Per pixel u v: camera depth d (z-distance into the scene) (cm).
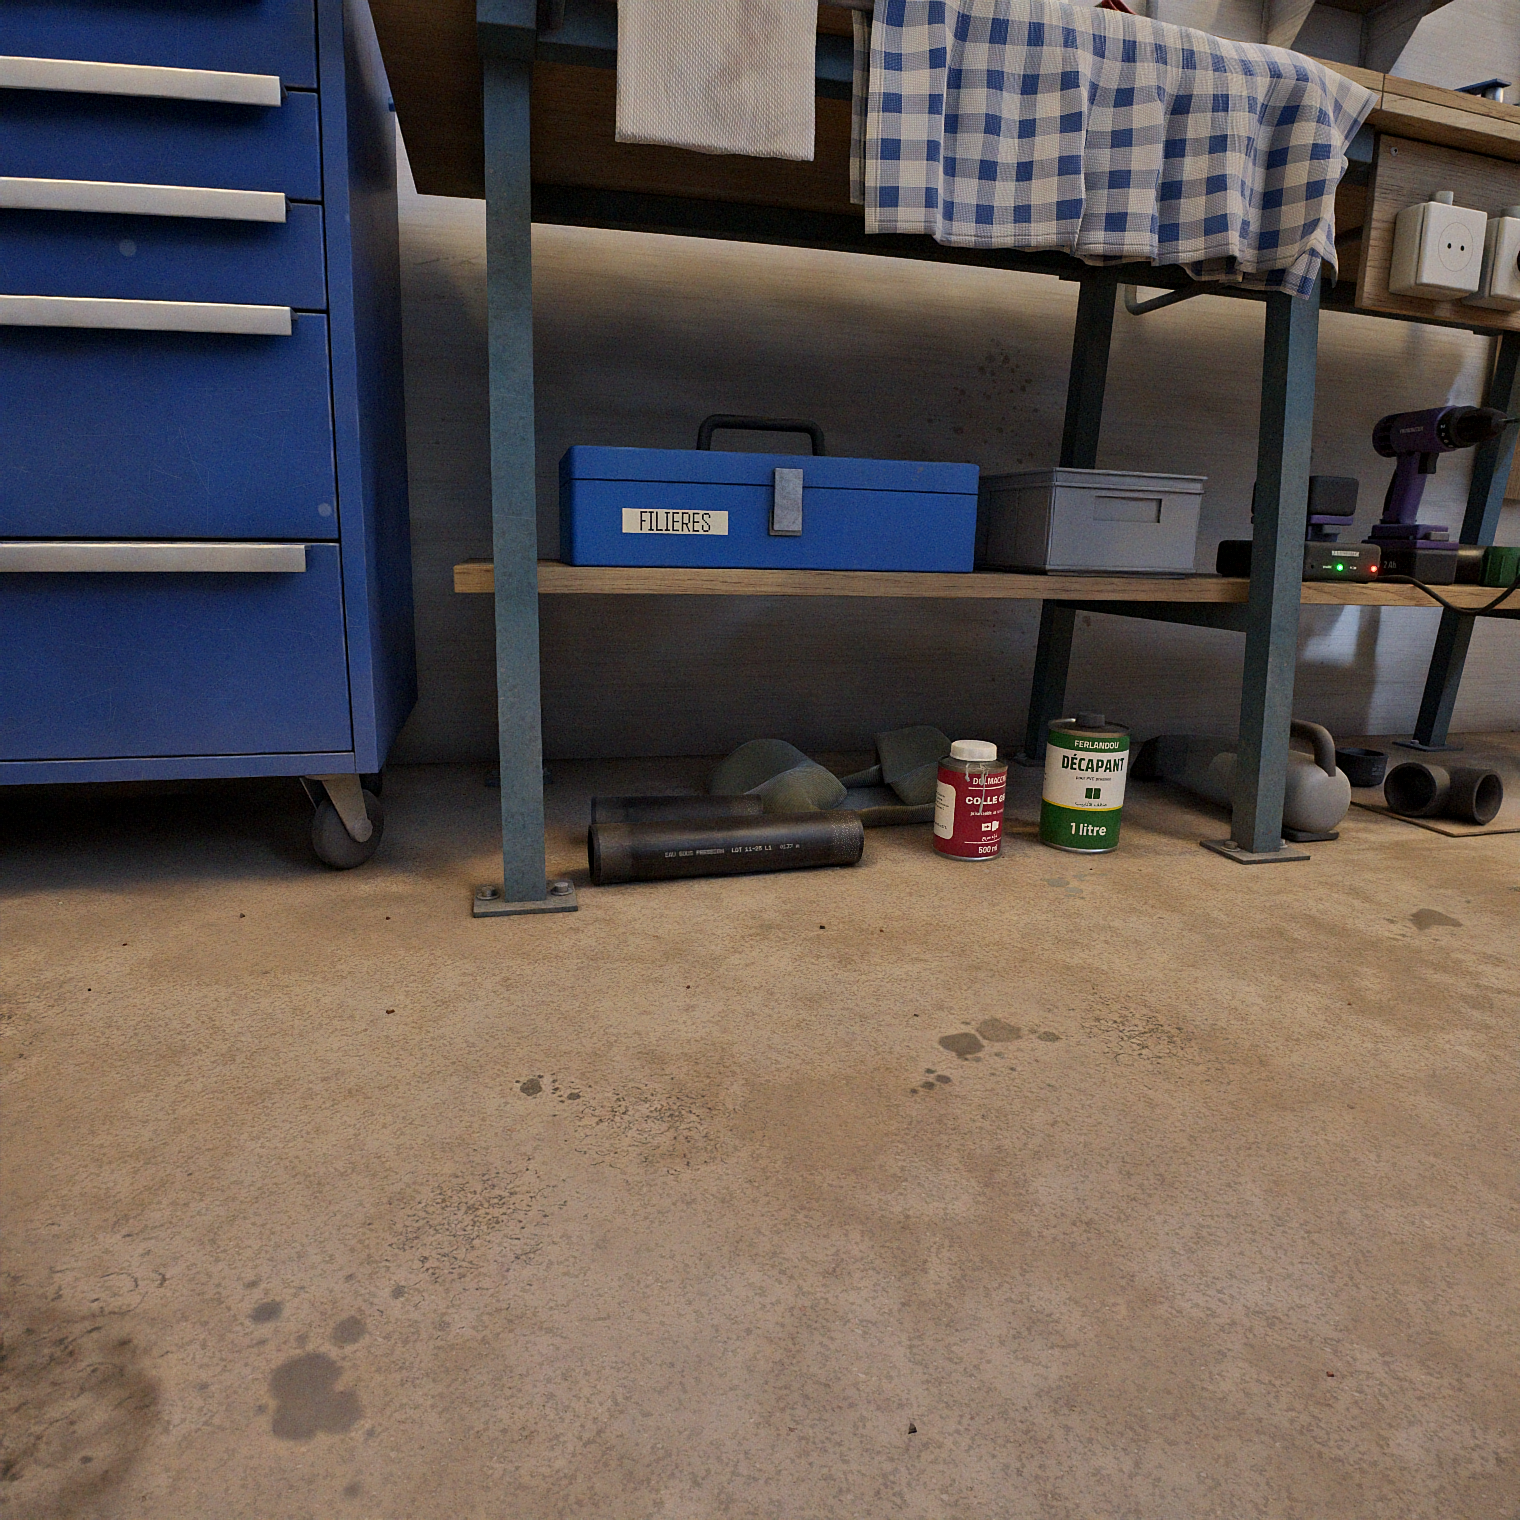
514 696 92.7
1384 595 123.0
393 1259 48.3
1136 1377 42.1
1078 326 147.8
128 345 83.0
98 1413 38.5
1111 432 171.6
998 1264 49.0
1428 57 170.3
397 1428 38.7
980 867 111.2
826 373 157.3
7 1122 57.9
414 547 148.2
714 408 154.3
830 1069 67.6
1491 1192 54.6
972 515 107.4
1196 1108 63.3
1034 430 168.1
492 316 87.2
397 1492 36.0
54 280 80.5
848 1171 56.4
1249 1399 40.8
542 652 156.4
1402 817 134.4
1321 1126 61.3
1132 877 108.8
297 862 107.1
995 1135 60.2
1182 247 86.6
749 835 104.8
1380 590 122.7
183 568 85.1
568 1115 61.3
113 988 76.0
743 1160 57.2
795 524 101.7
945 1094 64.7
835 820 108.3
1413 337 182.5
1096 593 112.9
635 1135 59.4
